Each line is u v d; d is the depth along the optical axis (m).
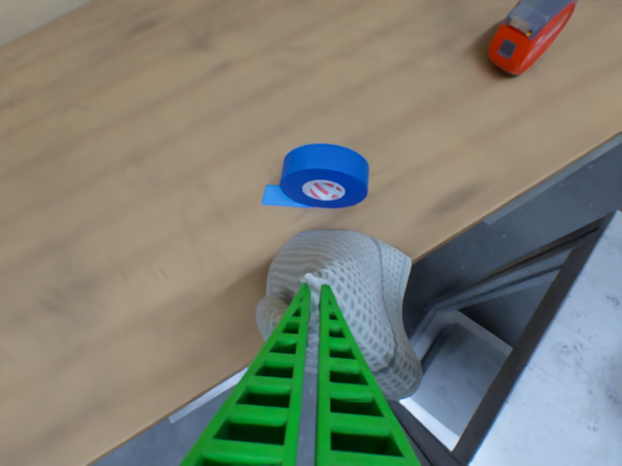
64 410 0.331
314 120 0.406
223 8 0.482
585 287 0.351
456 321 1.019
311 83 0.424
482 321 1.151
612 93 0.375
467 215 0.349
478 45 0.415
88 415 0.327
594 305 0.345
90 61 0.478
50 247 0.390
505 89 0.392
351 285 0.182
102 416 0.326
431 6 0.443
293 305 0.131
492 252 1.220
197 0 0.493
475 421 0.357
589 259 0.359
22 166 0.432
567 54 0.397
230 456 0.073
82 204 0.404
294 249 0.293
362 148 0.387
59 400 0.335
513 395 0.327
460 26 0.427
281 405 0.095
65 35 0.500
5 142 0.447
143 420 0.321
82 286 0.371
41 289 0.375
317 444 0.077
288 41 0.450
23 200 0.415
